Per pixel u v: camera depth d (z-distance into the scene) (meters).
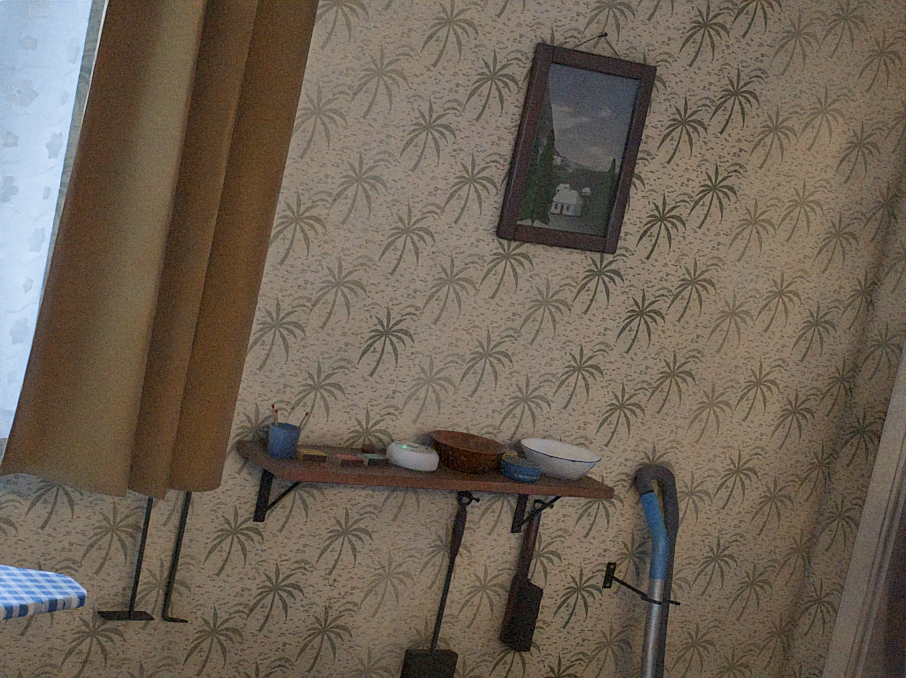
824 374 4.783
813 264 4.682
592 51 4.220
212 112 3.430
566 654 4.574
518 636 4.399
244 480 4.031
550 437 4.404
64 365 3.470
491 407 4.303
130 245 3.411
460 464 4.110
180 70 3.358
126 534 3.922
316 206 3.968
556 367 4.367
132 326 3.424
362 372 4.114
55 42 3.615
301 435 4.075
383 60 3.968
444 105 4.065
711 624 4.785
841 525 4.816
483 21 4.066
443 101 4.062
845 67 4.590
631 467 4.543
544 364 4.348
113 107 3.419
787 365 4.715
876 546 4.694
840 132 4.629
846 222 4.704
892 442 4.678
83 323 3.452
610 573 4.581
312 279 4.003
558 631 4.545
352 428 4.134
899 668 4.787
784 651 4.933
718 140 4.450
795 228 4.627
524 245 4.248
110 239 3.424
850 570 4.759
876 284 4.790
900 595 4.729
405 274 4.112
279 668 4.180
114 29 3.419
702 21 4.350
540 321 4.316
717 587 4.767
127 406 3.443
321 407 4.084
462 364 4.238
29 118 3.623
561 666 4.575
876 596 4.704
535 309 4.302
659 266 4.448
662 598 4.442
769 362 4.683
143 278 3.411
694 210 4.462
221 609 4.074
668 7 4.294
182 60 3.355
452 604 4.373
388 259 4.083
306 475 3.864
